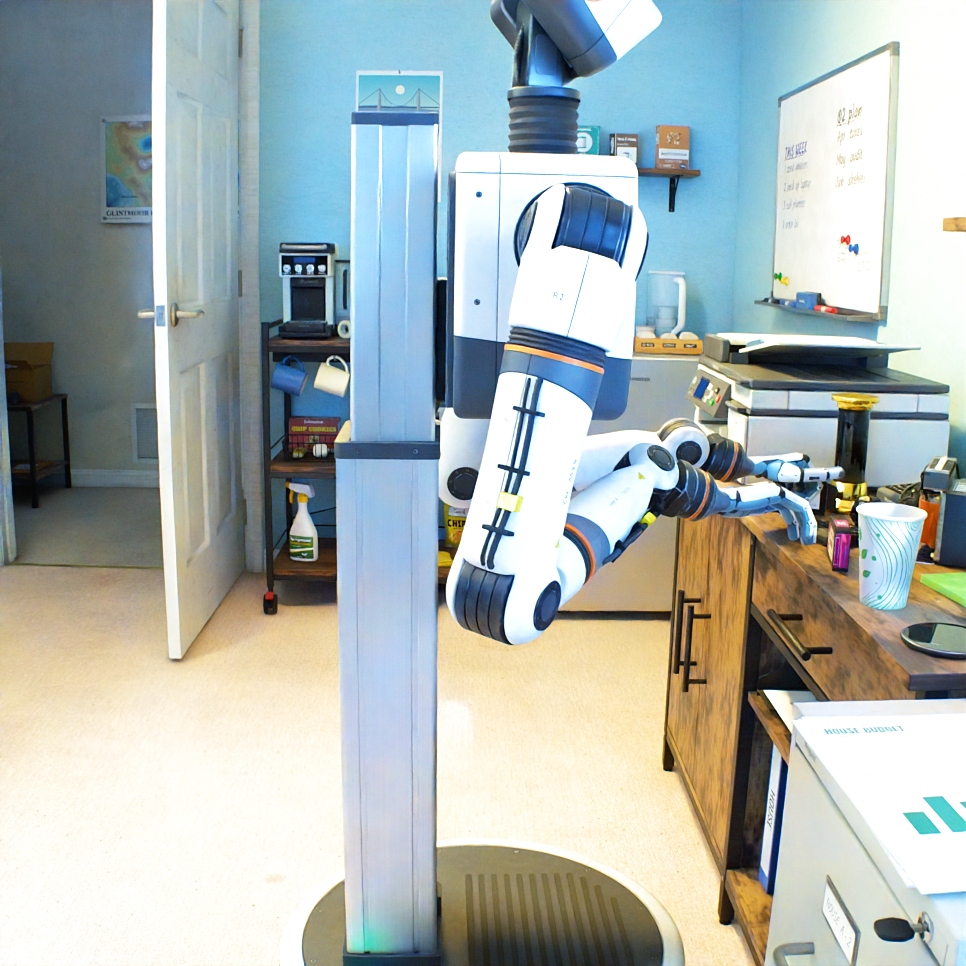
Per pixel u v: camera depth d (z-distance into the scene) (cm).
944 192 201.2
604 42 109.2
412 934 128.7
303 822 216.2
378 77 357.2
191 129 299.0
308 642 319.7
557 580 101.4
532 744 255.2
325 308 345.2
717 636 193.3
